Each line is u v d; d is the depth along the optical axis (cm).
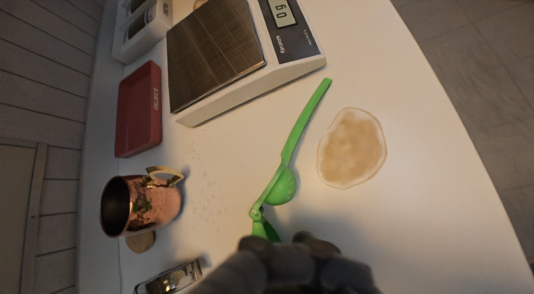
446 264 15.4
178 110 27.2
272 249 9.7
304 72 23.1
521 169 68.8
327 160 21.7
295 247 10.3
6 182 24.3
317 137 22.7
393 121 19.5
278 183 18.2
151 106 34.0
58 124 32.9
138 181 23.4
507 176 70.5
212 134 29.9
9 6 29.4
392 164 18.8
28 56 30.8
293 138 20.7
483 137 76.4
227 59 23.2
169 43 29.8
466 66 83.4
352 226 19.3
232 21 24.3
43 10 34.5
